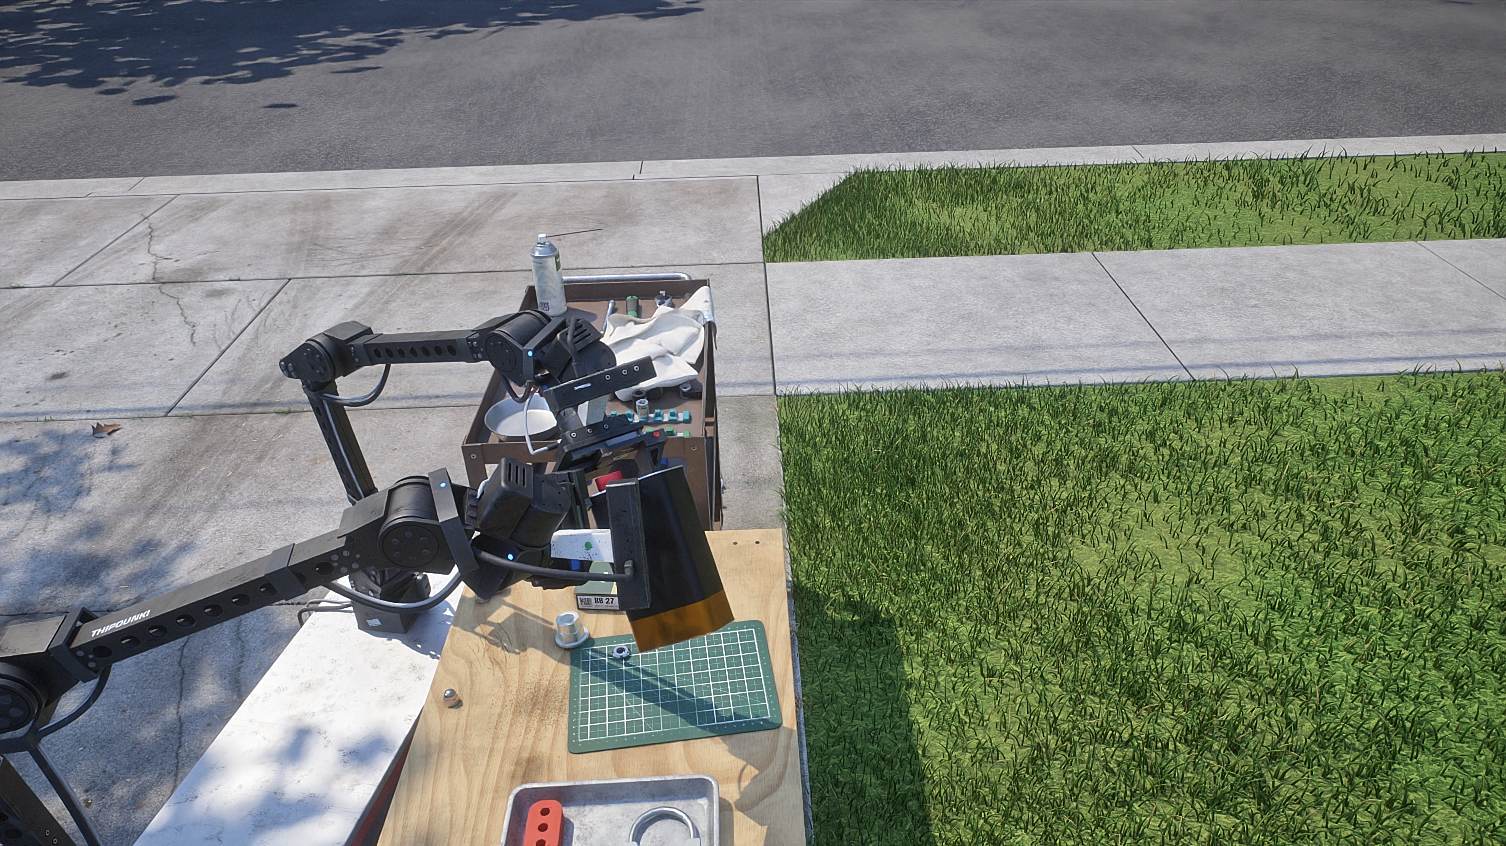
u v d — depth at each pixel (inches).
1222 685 90.82
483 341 47.68
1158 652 96.06
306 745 60.05
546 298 88.42
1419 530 109.29
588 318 88.79
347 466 61.22
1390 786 81.77
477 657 60.07
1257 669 92.88
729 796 51.30
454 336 50.33
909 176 215.01
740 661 59.18
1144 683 89.41
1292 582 103.66
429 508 35.79
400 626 67.66
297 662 65.94
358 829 55.57
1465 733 85.97
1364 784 82.64
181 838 54.78
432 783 52.39
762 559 67.27
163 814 56.12
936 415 131.46
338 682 64.34
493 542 36.67
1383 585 102.52
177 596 36.06
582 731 54.96
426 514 35.41
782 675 58.31
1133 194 203.39
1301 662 93.44
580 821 50.05
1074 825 78.70
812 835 79.46
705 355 79.00
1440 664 93.20
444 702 56.85
